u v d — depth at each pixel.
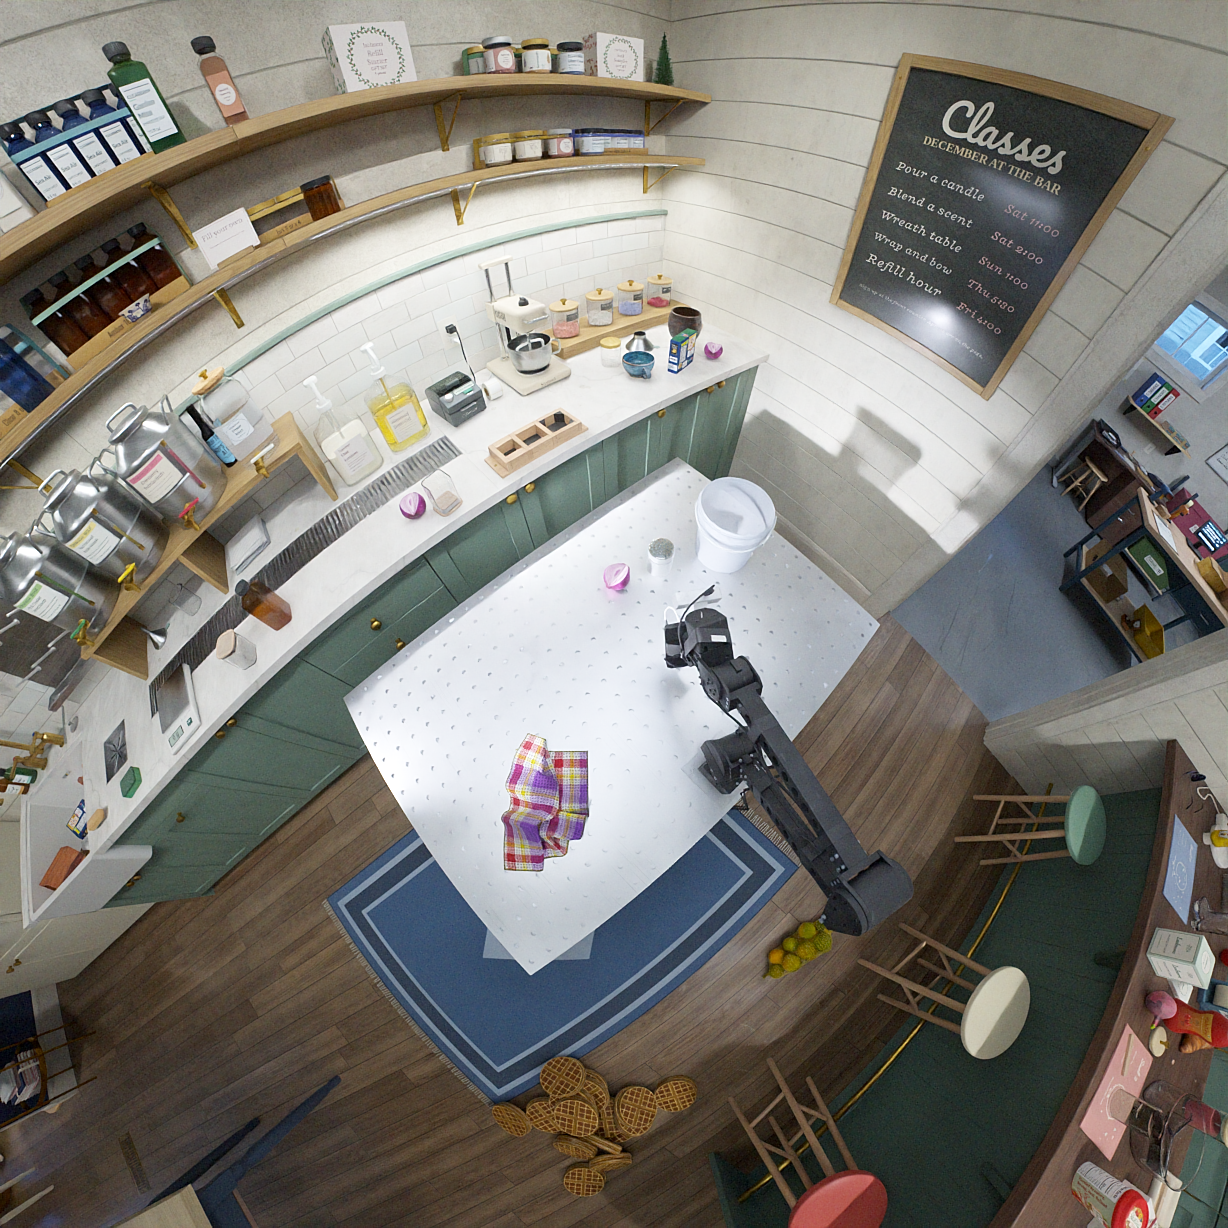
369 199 0.540
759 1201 0.503
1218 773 0.434
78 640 0.443
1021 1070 0.413
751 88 0.544
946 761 1.470
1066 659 1.667
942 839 1.306
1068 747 1.034
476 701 0.929
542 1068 0.893
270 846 1.270
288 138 0.335
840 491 1.526
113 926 0.724
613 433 1.127
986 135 0.308
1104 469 2.031
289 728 0.987
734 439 1.778
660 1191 0.609
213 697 0.716
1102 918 0.566
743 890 1.291
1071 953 0.579
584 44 0.432
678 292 1.433
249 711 0.822
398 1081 0.822
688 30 0.459
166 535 0.650
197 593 0.861
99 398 0.397
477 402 1.099
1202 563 0.946
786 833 0.558
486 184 0.736
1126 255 0.267
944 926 1.111
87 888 0.450
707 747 0.749
